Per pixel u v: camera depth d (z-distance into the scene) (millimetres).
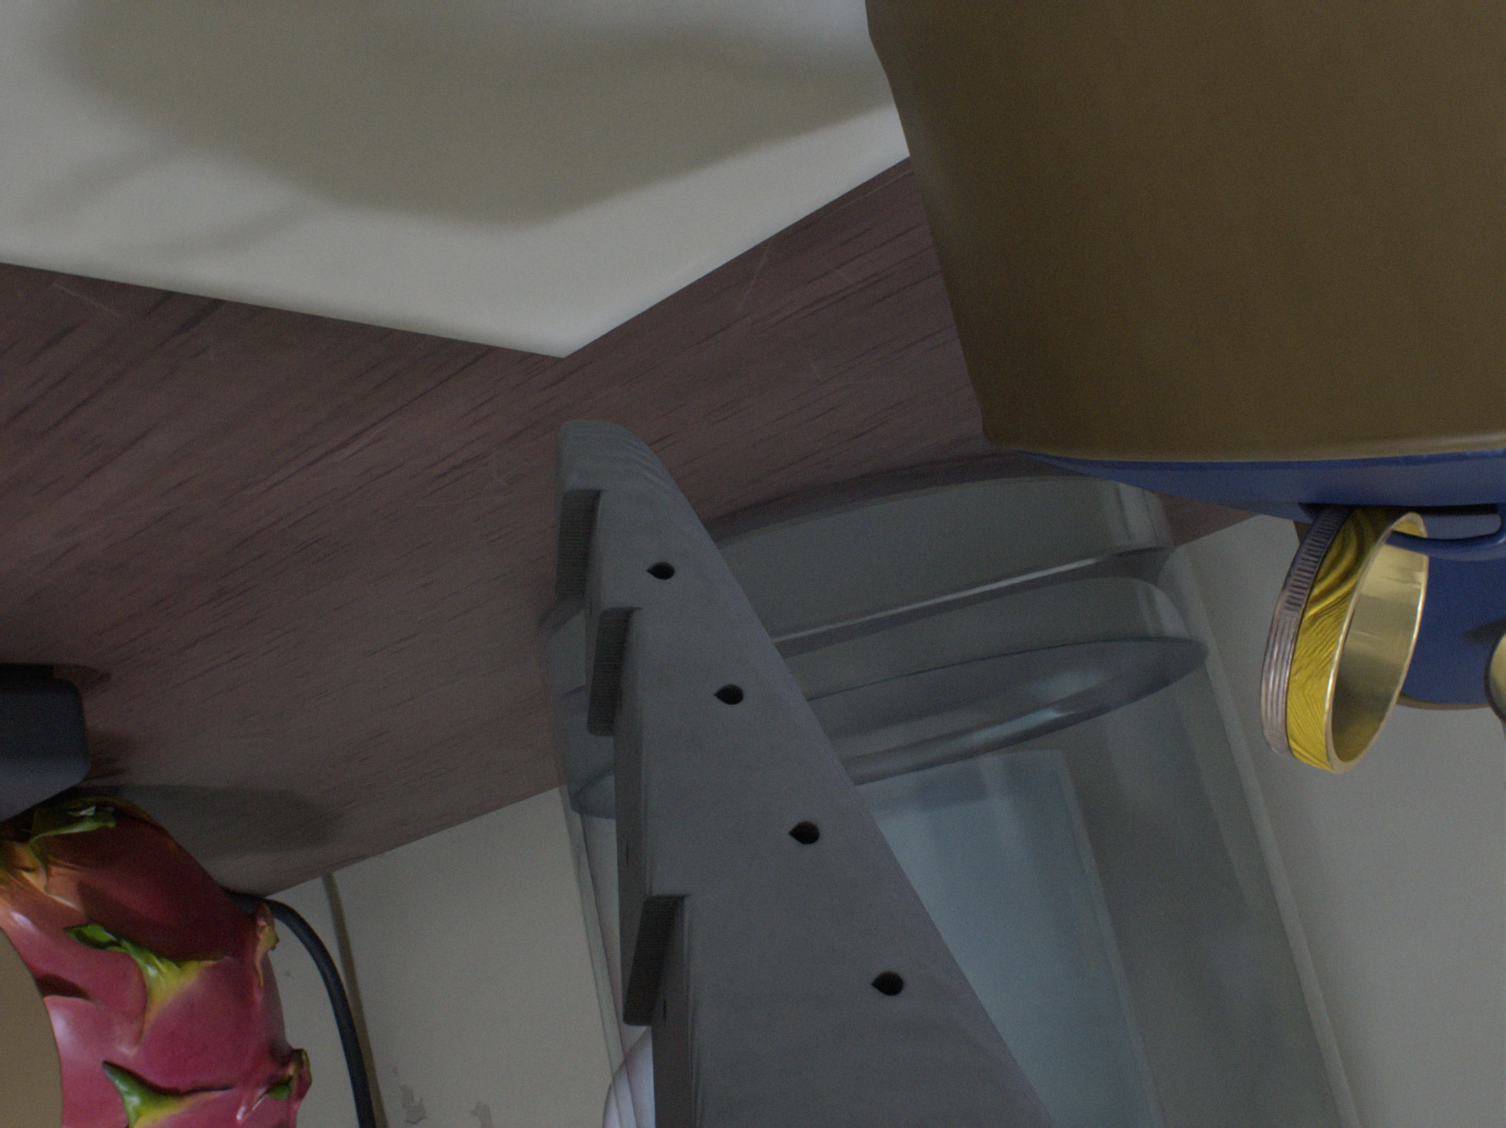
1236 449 111
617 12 154
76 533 244
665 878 99
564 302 209
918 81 139
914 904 101
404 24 149
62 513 236
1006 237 128
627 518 117
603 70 163
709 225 199
